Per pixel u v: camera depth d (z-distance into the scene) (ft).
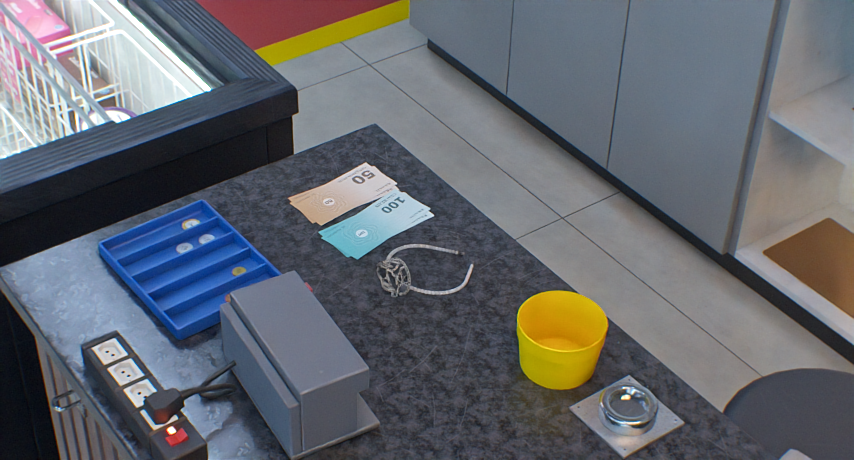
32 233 7.208
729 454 5.455
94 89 9.392
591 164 11.870
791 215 10.685
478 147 12.136
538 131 12.335
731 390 9.886
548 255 11.014
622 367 5.822
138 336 5.929
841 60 9.896
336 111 12.537
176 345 5.889
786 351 10.202
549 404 5.651
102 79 9.488
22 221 7.129
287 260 6.328
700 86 10.038
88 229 7.413
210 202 6.652
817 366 10.085
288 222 6.542
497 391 5.704
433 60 13.223
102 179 7.237
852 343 9.791
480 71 12.354
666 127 10.517
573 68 11.211
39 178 7.016
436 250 6.397
